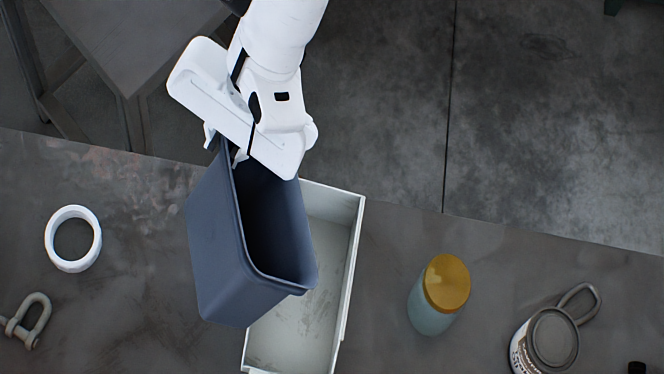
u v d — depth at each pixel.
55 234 1.478
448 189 2.507
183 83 1.219
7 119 2.407
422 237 1.555
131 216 1.502
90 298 1.456
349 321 1.498
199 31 1.644
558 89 2.639
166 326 1.458
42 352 1.423
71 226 1.485
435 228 1.563
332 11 2.619
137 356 1.439
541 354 1.420
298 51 1.130
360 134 2.521
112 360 1.432
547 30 2.691
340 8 2.625
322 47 2.583
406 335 1.503
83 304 1.452
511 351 1.499
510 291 1.547
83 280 1.462
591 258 1.583
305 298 1.495
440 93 2.588
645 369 1.511
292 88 1.158
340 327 1.372
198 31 1.641
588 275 1.573
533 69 2.648
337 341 1.381
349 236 1.535
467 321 1.523
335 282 1.509
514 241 1.574
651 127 2.642
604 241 2.521
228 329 1.469
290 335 1.475
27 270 1.456
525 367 1.453
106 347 1.437
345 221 1.525
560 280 1.564
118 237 1.489
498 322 1.529
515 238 1.576
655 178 2.596
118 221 1.497
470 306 1.531
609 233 2.530
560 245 1.582
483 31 2.663
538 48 2.670
